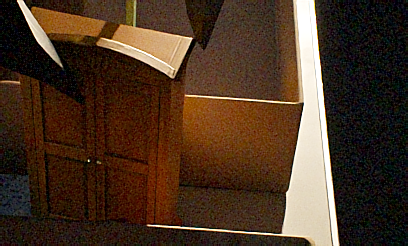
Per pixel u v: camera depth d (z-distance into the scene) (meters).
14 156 0.570
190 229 0.453
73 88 0.426
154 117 0.454
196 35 0.453
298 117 0.542
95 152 0.481
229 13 0.736
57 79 0.412
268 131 0.549
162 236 0.455
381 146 1.701
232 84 0.663
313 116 0.649
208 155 0.564
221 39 0.707
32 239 0.459
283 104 0.536
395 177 1.638
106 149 0.478
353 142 1.704
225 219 0.564
